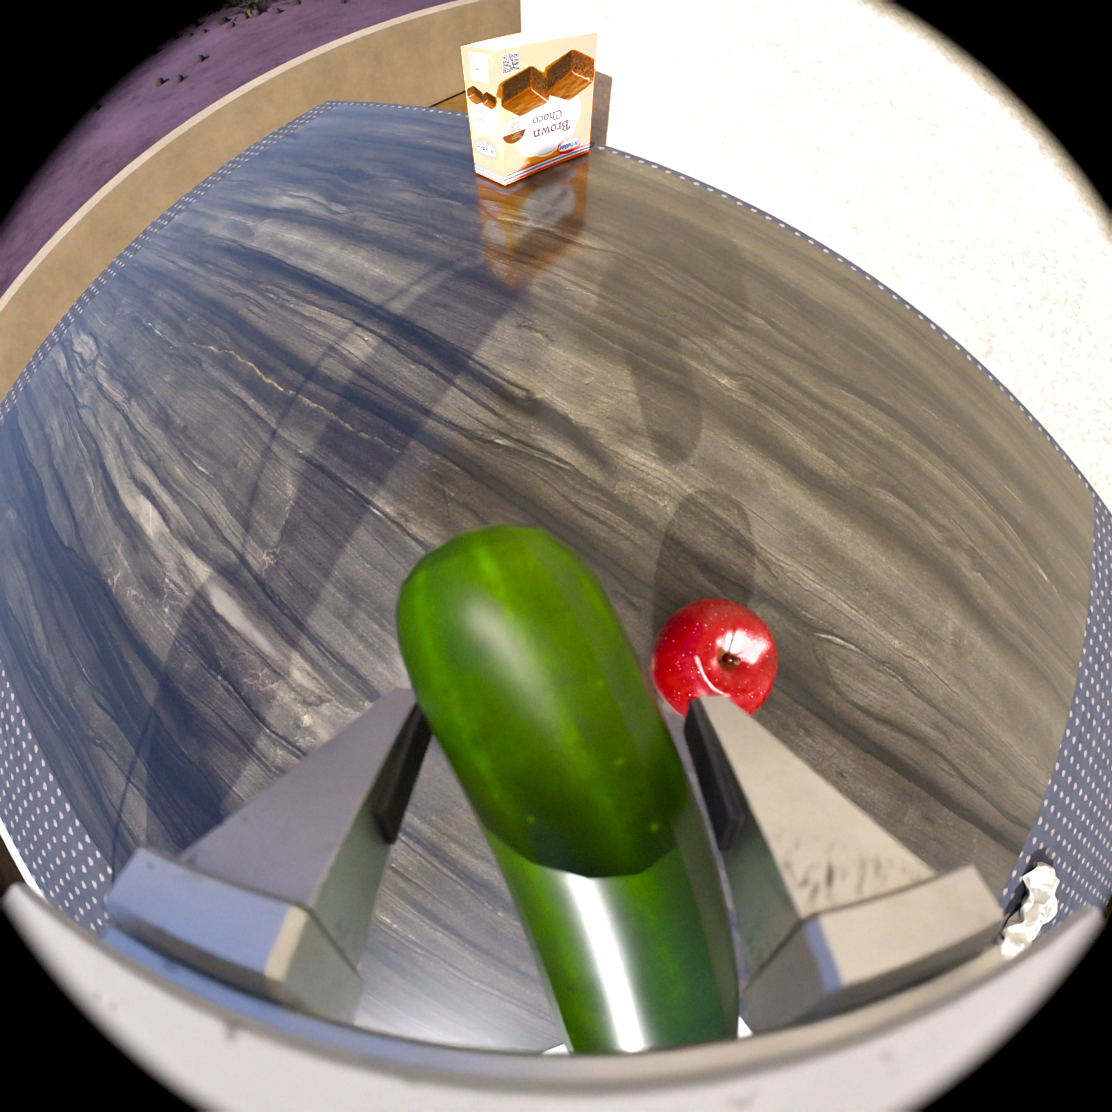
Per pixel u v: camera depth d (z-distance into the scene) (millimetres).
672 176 463
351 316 388
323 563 326
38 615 304
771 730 300
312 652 309
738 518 340
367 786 62
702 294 401
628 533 335
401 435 353
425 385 366
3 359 832
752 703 227
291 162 491
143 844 257
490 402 362
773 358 382
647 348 379
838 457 357
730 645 240
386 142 492
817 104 334
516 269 404
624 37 366
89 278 1025
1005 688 305
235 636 309
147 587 317
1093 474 424
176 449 352
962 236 355
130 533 329
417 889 267
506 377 368
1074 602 327
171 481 343
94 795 263
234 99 1000
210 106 1005
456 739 68
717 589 326
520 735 65
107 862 248
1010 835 266
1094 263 228
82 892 233
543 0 341
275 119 1238
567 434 355
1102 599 331
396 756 73
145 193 1003
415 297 394
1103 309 257
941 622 321
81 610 308
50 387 384
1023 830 266
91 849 249
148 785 273
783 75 322
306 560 326
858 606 324
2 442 364
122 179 868
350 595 320
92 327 410
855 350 392
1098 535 354
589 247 415
